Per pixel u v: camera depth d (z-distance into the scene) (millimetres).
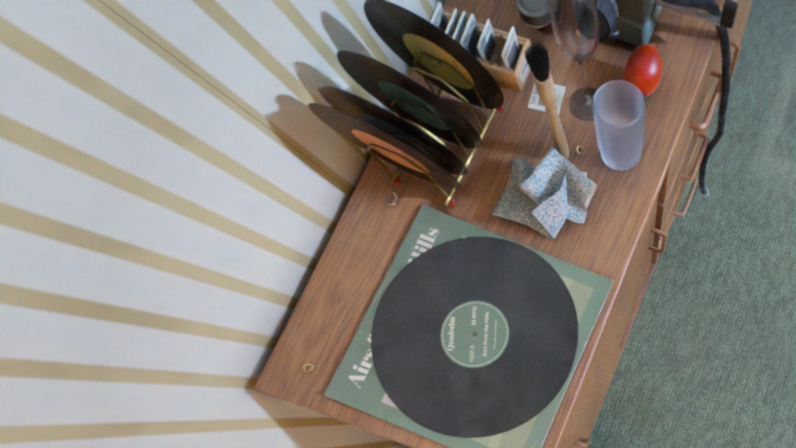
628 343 1365
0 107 340
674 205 1088
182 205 463
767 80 1506
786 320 1391
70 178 386
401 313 605
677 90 673
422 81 662
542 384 598
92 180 398
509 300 612
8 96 342
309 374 597
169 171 444
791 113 1492
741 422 1343
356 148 637
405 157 544
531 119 659
